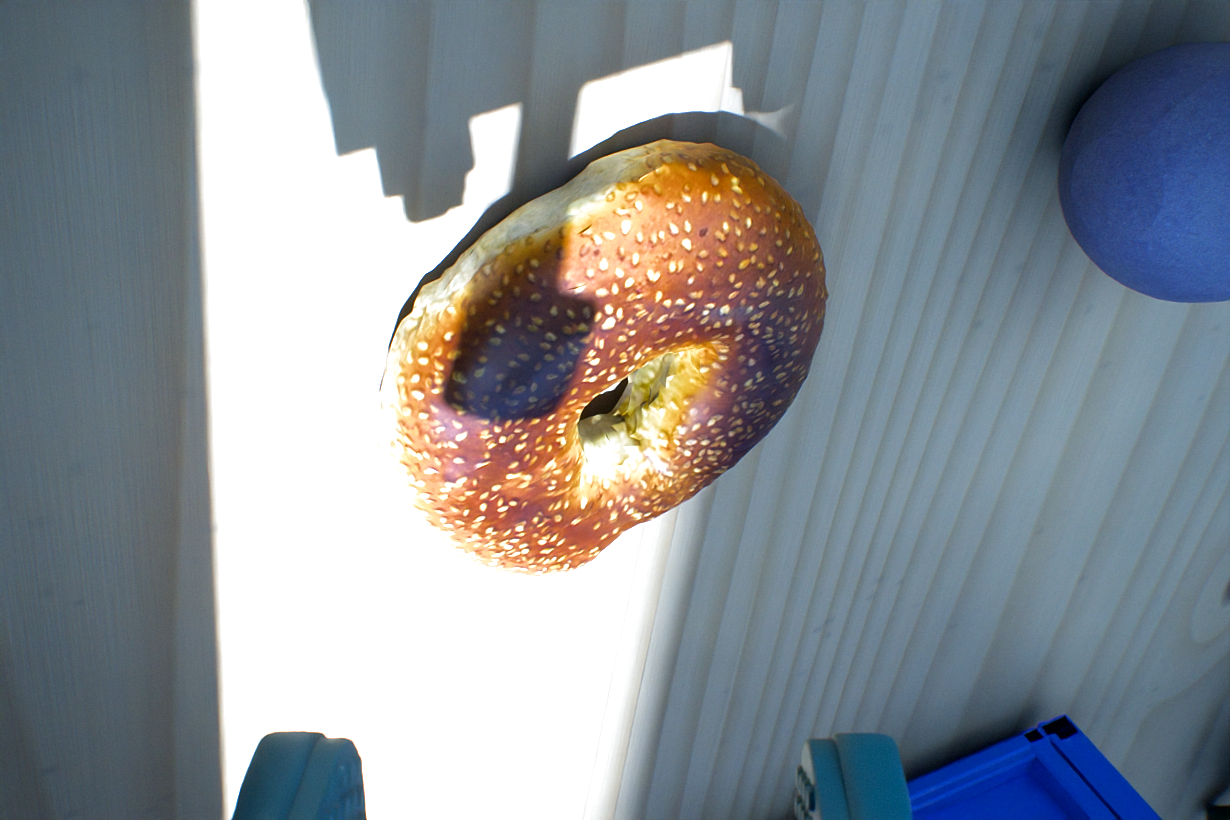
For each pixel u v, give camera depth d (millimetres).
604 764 453
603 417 352
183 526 321
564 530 342
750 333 322
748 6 309
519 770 434
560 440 320
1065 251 409
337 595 355
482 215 309
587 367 305
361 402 323
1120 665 584
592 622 408
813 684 483
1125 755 640
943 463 443
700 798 492
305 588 349
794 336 330
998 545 486
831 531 436
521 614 392
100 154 262
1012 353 426
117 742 350
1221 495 539
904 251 378
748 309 316
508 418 306
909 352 403
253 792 176
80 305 278
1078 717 594
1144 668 596
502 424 306
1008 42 351
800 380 344
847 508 433
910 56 339
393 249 304
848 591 460
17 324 274
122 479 306
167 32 255
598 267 295
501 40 286
